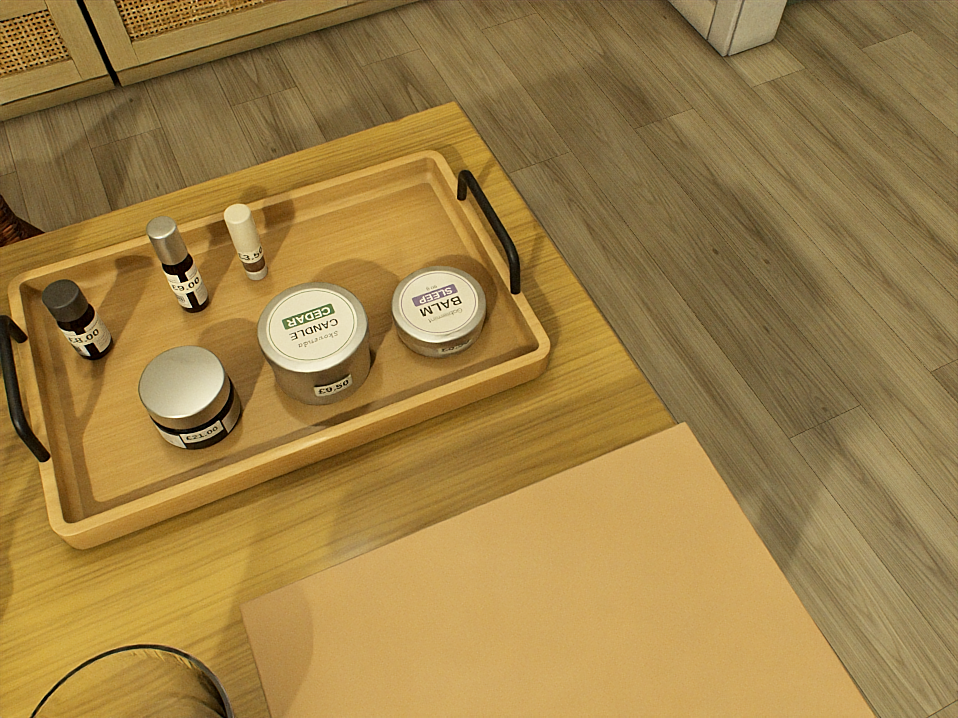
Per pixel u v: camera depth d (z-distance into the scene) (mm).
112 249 648
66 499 555
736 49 2024
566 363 629
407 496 573
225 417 571
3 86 1796
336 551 552
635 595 437
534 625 429
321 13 2054
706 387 1548
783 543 1391
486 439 596
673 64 2020
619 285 1671
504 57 2033
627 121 1917
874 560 1376
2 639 523
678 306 1644
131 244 650
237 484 561
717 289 1666
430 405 584
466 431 599
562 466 585
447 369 617
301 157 741
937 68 2012
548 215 1767
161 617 530
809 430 1501
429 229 688
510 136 1891
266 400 603
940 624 1322
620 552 449
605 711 407
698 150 1868
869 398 1536
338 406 600
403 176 708
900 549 1386
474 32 2082
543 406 610
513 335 633
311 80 1988
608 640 425
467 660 420
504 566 445
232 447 583
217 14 1890
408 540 453
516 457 588
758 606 434
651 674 416
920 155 1860
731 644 424
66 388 608
